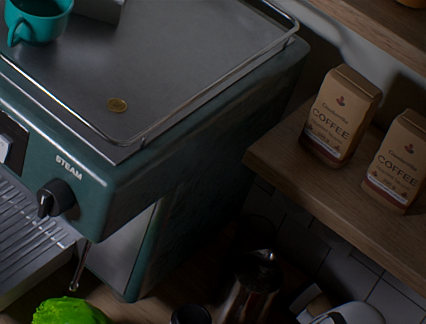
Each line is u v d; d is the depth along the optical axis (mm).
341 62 1477
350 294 1648
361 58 1448
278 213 1689
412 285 1268
